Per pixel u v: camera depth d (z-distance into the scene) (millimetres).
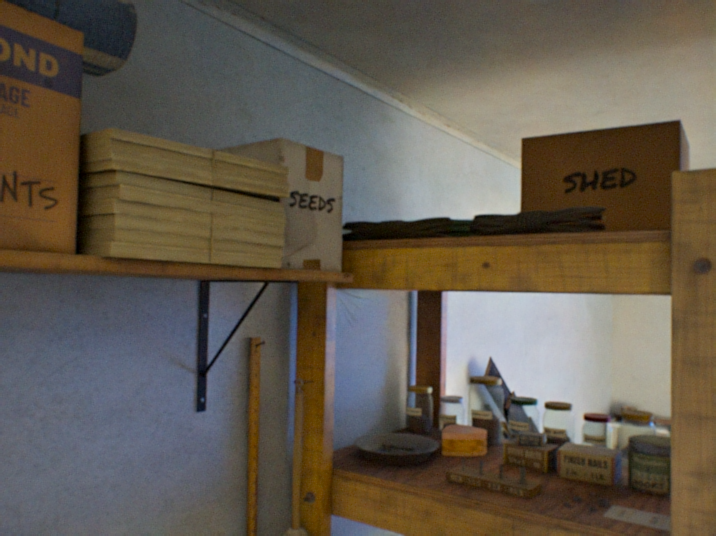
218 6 1249
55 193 718
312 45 1464
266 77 1384
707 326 958
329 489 1391
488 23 1333
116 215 742
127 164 749
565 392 3232
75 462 1010
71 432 1005
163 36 1156
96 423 1041
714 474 945
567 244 1124
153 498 1134
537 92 1776
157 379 1142
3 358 918
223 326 1276
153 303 1136
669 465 1249
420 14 1297
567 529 1103
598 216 1178
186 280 1198
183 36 1194
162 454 1151
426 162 1995
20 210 683
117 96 1076
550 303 3032
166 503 1158
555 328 3096
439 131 2071
